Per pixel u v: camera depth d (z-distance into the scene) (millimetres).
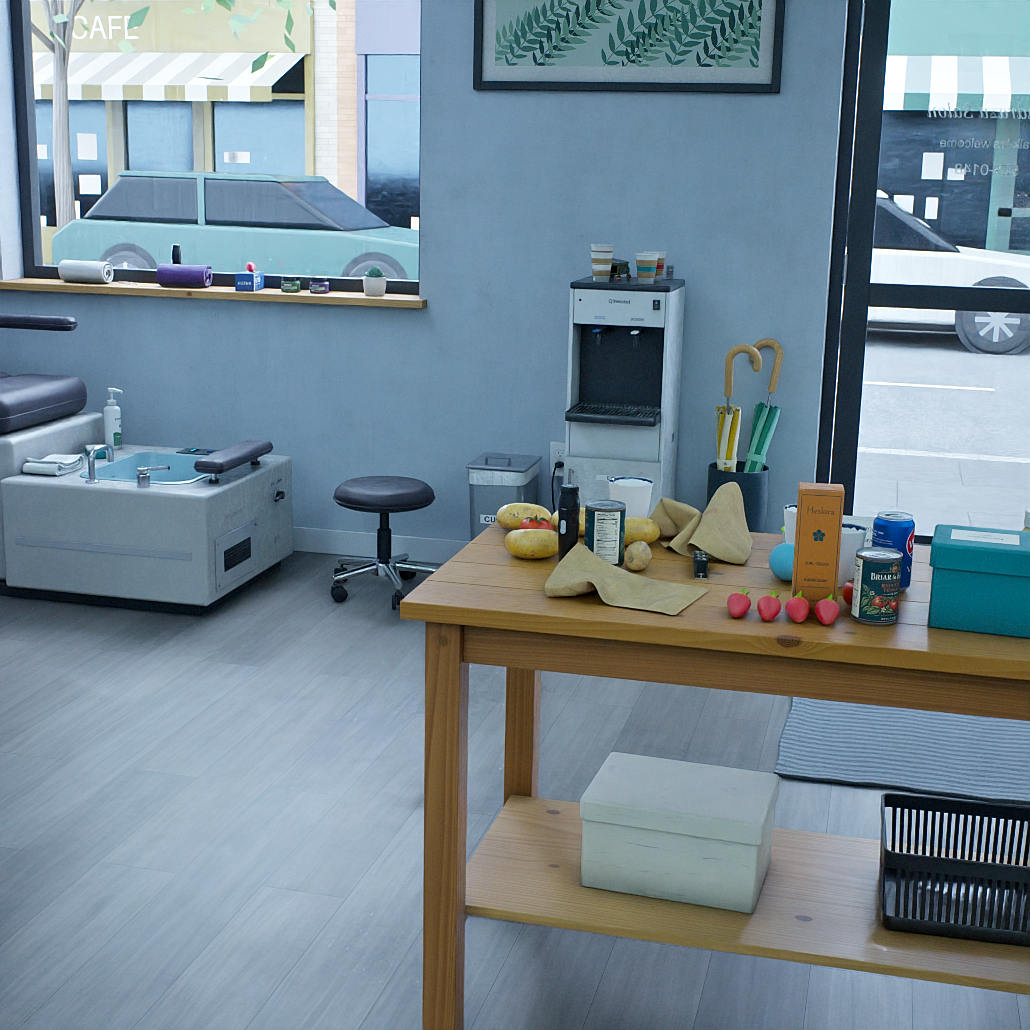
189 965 2646
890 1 4729
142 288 5369
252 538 4919
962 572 2107
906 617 2187
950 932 2317
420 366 5237
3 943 2704
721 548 2465
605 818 2419
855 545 2307
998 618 2105
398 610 4792
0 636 4438
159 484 4699
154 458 5195
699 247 4908
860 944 2298
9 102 5517
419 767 3545
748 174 4818
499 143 4996
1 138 5486
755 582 2356
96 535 4676
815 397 4922
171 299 5415
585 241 4997
